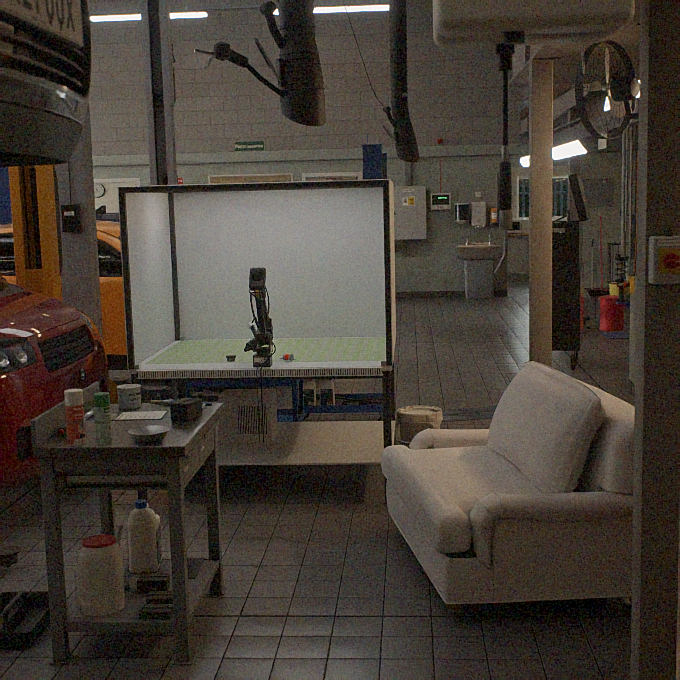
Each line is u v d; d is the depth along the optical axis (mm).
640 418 3171
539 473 4272
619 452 4083
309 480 6243
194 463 3975
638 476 3213
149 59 11100
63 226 8194
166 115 11181
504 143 3201
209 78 16713
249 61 16632
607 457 4148
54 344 5803
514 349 11198
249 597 4440
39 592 4370
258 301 5512
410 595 4413
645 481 3172
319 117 4832
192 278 6772
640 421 3172
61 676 3744
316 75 4800
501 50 3144
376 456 5847
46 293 7399
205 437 4076
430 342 11893
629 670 3674
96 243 8430
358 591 4473
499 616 4173
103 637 4069
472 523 4028
